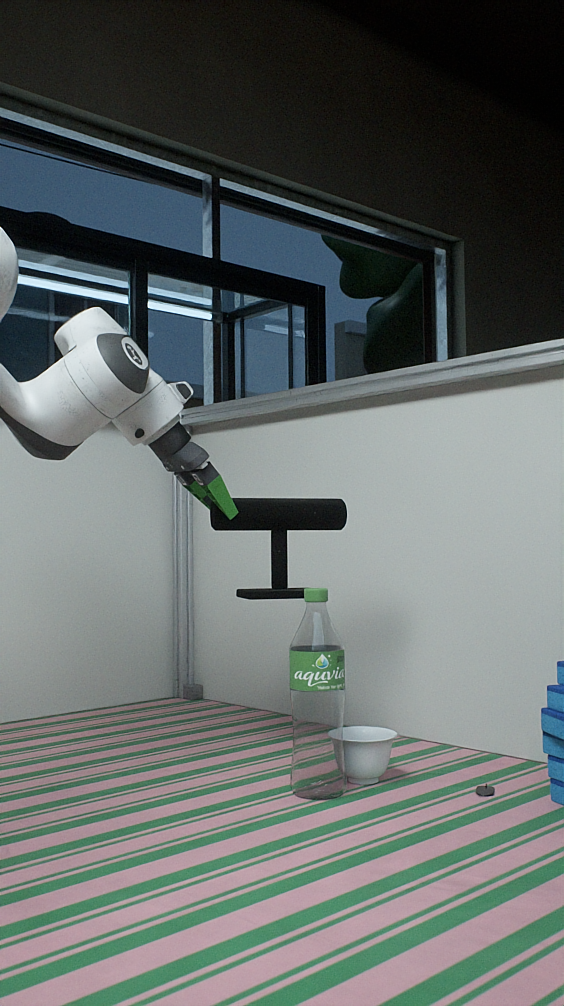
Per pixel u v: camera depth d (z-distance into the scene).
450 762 1.244
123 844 0.920
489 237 3.795
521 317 3.927
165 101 2.731
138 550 1.756
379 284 6.518
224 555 1.739
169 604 1.801
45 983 0.630
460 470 1.346
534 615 1.251
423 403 1.399
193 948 0.682
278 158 3.025
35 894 0.791
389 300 6.062
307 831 0.955
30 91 2.440
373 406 1.473
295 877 0.824
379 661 1.452
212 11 2.865
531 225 4.007
